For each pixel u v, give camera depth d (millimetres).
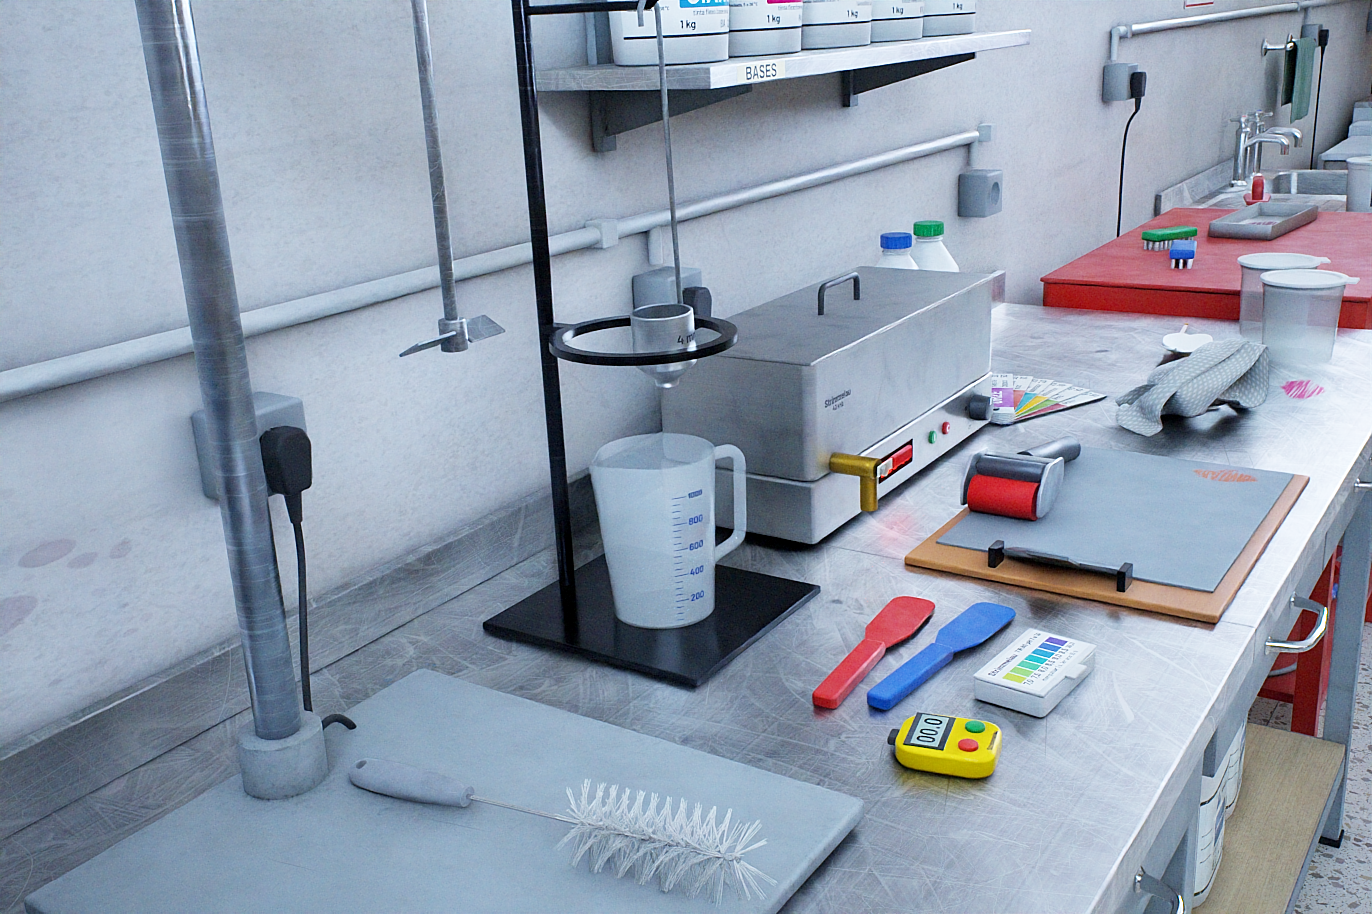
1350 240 2709
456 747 1027
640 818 847
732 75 1261
